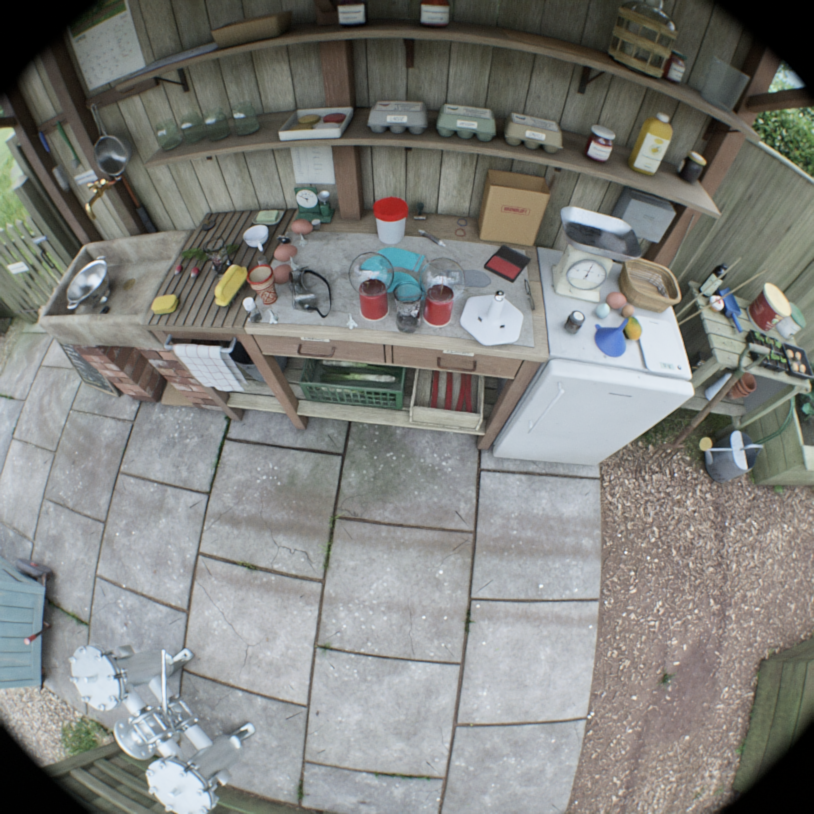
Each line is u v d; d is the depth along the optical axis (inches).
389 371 69.84
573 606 60.35
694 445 73.76
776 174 31.73
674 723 47.57
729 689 48.84
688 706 48.84
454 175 45.27
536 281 46.27
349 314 40.83
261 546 64.71
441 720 52.03
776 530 63.56
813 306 50.36
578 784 44.27
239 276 44.35
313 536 65.89
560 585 62.15
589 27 22.98
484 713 52.41
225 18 24.14
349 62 30.02
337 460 71.91
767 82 17.26
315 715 51.86
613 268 49.71
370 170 45.80
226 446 72.62
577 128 35.37
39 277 66.76
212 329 43.27
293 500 68.54
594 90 30.09
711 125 27.94
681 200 31.69
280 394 60.36
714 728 45.00
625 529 66.46
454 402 67.99
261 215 50.14
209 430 74.00
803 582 56.82
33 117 27.63
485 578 63.00
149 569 61.29
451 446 73.38
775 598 56.51
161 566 61.76
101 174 39.99
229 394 68.60
